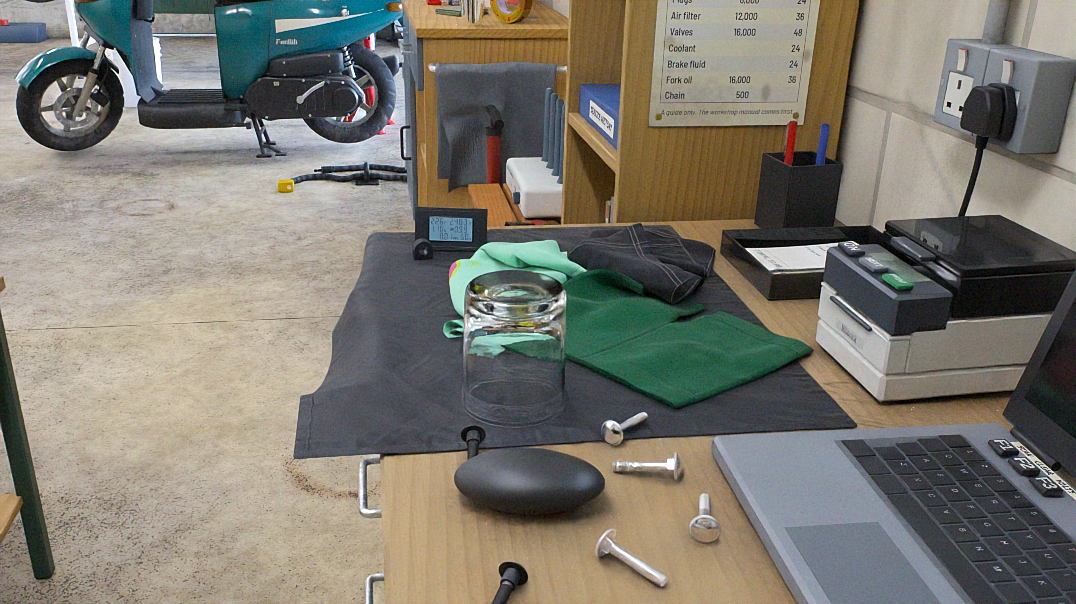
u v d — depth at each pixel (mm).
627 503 661
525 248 1038
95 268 3086
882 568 572
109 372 2420
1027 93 868
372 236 1168
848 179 1288
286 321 2739
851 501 636
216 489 1956
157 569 1720
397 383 812
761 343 896
